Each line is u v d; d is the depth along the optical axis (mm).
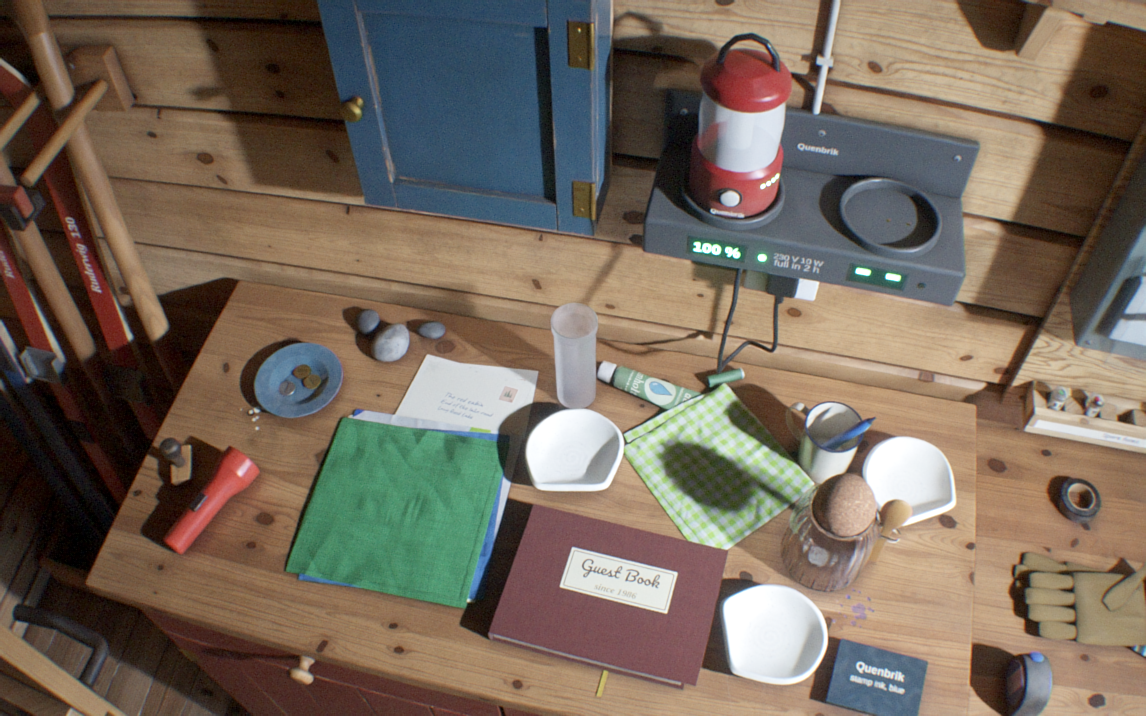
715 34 880
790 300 1161
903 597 1057
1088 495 1178
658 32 894
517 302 1298
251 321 1313
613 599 1041
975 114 882
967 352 1157
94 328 1618
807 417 1107
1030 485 1201
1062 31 773
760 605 1041
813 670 982
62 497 1887
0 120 1202
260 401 1213
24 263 1495
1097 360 1087
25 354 1500
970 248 1017
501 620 1029
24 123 1153
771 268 945
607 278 1208
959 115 885
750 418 1190
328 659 1045
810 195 949
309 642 1043
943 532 1102
